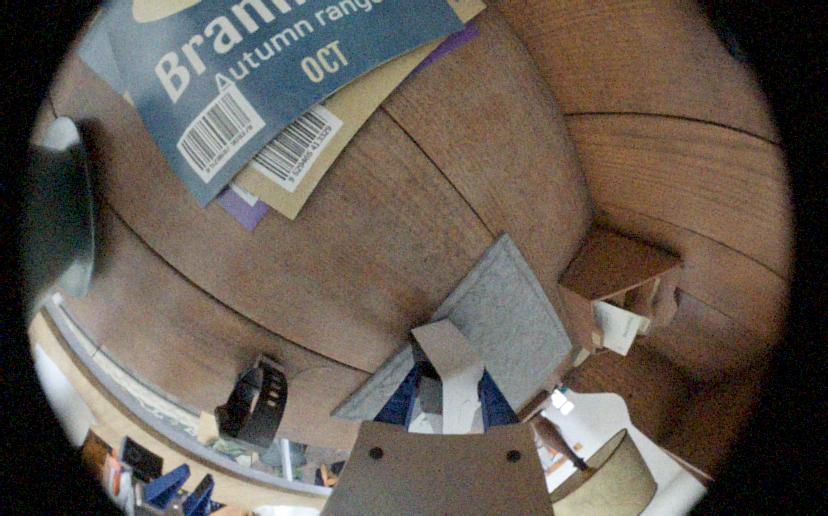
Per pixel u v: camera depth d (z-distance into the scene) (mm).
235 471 189
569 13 76
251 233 113
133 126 58
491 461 58
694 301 133
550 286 246
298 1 61
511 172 167
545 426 373
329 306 146
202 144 73
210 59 56
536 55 133
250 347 132
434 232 158
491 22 117
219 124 74
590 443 1004
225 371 129
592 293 205
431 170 142
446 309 180
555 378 430
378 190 134
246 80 71
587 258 233
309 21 69
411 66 109
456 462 61
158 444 102
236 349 128
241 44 60
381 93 109
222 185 87
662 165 107
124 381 591
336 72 89
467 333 203
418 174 140
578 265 238
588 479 168
